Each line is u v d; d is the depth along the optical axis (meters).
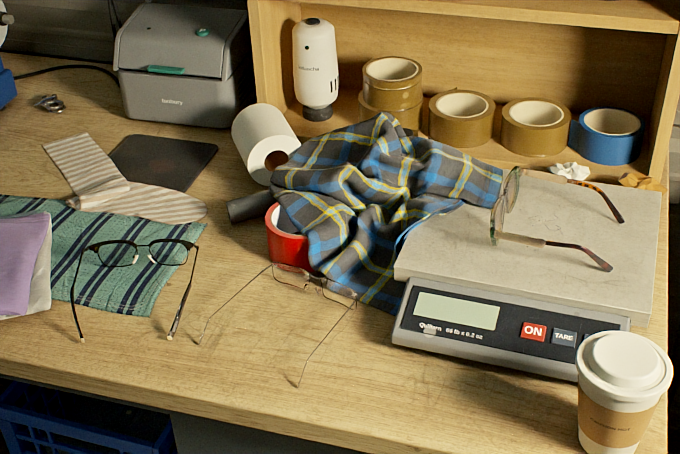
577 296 1.014
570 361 0.967
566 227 1.122
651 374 0.828
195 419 1.055
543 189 1.193
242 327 1.079
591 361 0.850
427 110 1.469
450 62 1.458
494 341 0.993
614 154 1.303
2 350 1.059
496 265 1.064
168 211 1.280
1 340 1.073
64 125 1.502
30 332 1.083
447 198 1.170
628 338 0.867
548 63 1.410
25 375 1.058
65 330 1.084
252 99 1.531
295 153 1.293
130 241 1.155
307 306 1.107
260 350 1.045
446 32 1.430
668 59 1.235
